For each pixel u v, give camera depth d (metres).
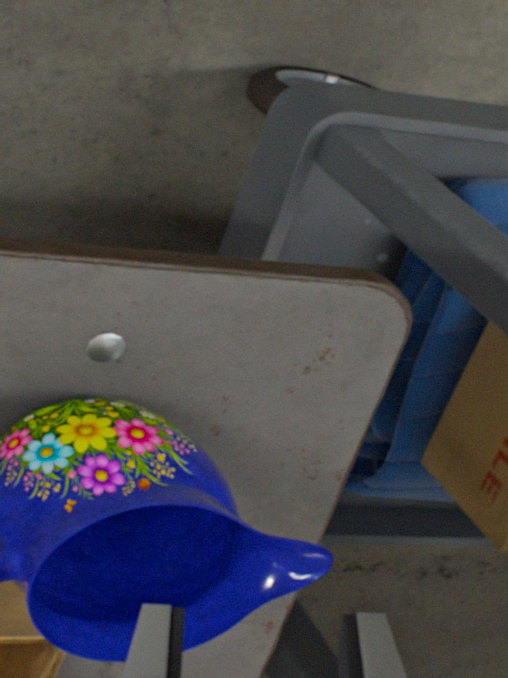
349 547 1.943
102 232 1.626
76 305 0.790
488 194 1.452
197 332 0.817
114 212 1.618
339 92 1.401
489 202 1.450
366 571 1.971
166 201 1.627
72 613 0.777
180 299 0.804
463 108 1.444
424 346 1.470
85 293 0.787
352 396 0.866
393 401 1.528
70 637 0.752
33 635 0.816
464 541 1.653
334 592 1.975
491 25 1.624
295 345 0.838
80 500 0.726
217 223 1.657
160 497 0.717
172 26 1.530
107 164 1.588
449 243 1.185
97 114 1.557
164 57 1.545
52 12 1.491
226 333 0.822
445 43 1.620
